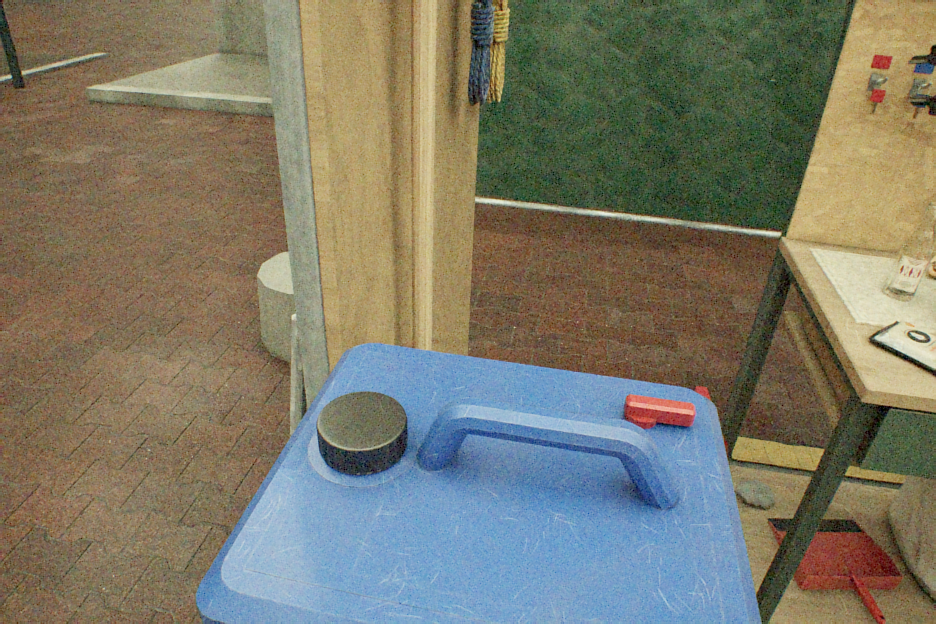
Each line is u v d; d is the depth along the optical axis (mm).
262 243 3320
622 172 3145
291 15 539
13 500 1777
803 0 2594
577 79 2951
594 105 3010
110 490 1834
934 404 925
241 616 300
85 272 2985
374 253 796
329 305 691
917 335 1028
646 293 3003
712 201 3115
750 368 1577
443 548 331
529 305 2862
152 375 2319
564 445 348
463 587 311
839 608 1387
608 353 2560
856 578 1396
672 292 3022
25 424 2058
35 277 2927
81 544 1664
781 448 2033
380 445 363
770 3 2648
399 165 853
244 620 300
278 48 556
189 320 2652
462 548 332
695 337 2686
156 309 2719
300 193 627
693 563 327
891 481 1915
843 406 1134
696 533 344
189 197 3853
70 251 3173
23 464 1903
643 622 297
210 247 3260
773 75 2795
